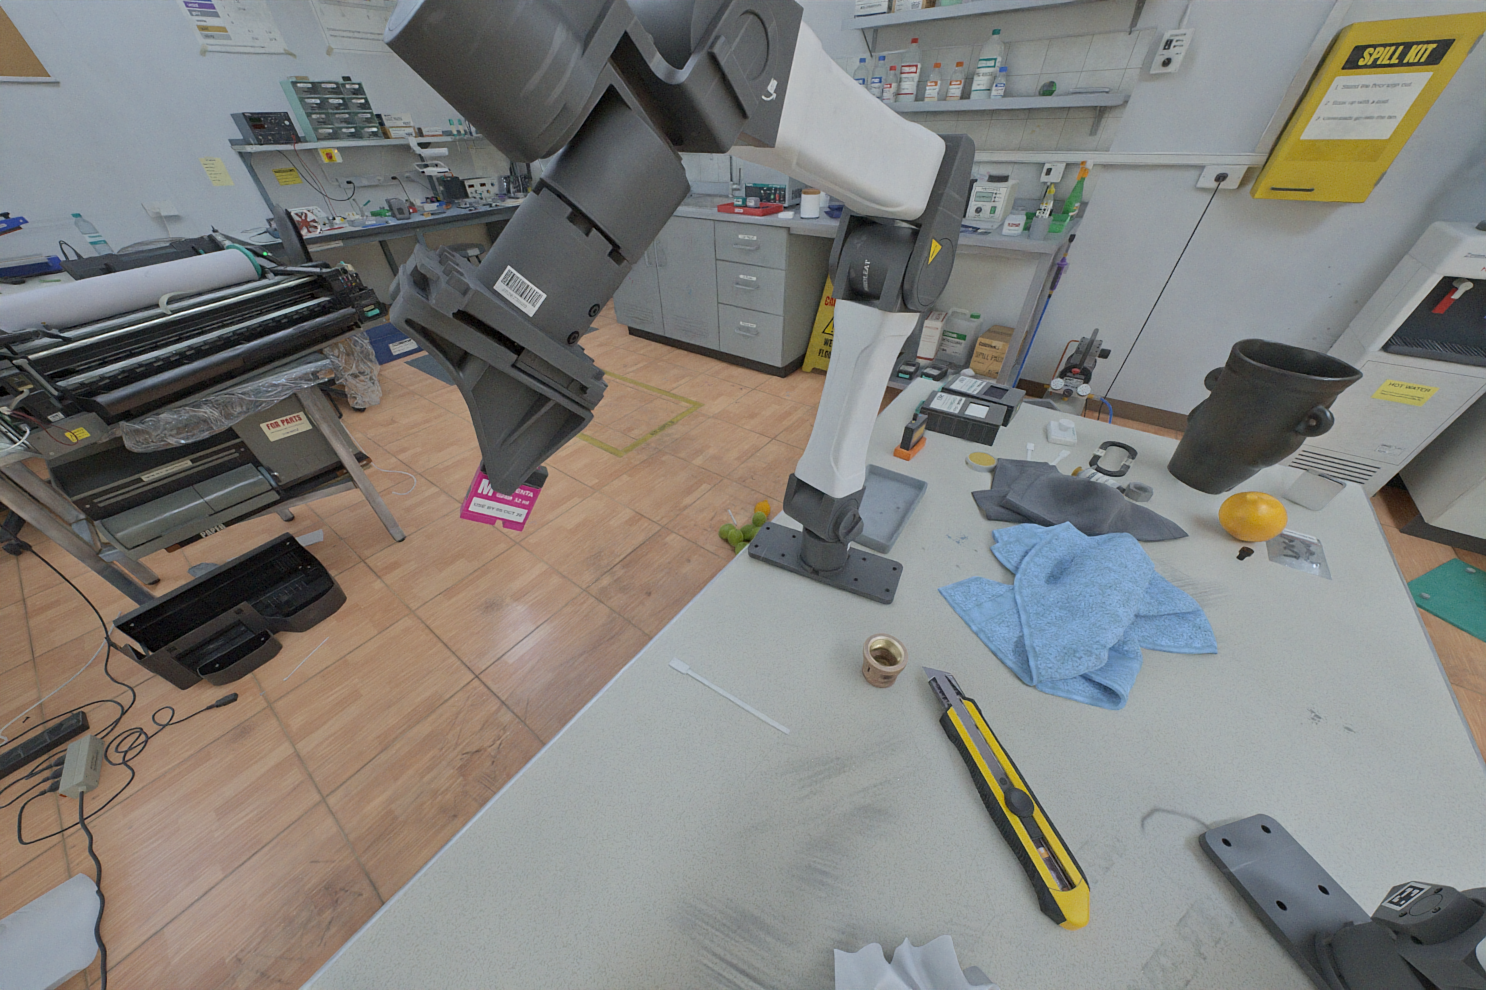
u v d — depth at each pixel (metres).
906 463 0.822
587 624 1.527
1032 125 2.075
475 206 3.468
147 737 1.271
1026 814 0.390
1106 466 0.801
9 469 1.375
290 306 1.512
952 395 0.917
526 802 0.427
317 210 2.999
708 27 0.201
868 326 0.428
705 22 0.201
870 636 0.504
